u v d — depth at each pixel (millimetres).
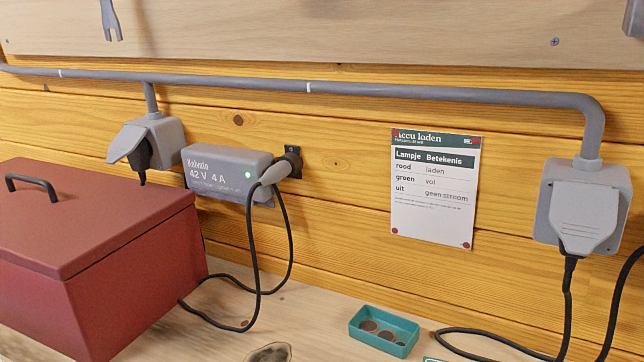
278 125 611
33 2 737
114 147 653
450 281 577
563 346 487
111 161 637
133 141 649
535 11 402
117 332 580
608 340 478
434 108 497
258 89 578
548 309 527
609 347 482
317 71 549
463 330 584
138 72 674
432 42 456
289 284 705
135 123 678
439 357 551
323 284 692
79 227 579
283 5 520
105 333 563
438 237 556
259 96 607
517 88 448
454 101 462
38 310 569
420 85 475
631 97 405
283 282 677
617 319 492
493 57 434
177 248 657
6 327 650
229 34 574
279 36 539
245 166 605
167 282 648
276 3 524
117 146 654
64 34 732
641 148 418
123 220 590
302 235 672
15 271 553
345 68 529
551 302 521
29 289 555
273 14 531
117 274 567
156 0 609
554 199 400
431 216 549
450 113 490
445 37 448
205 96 655
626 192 389
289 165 593
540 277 516
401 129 522
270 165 618
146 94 677
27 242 551
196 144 674
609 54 388
